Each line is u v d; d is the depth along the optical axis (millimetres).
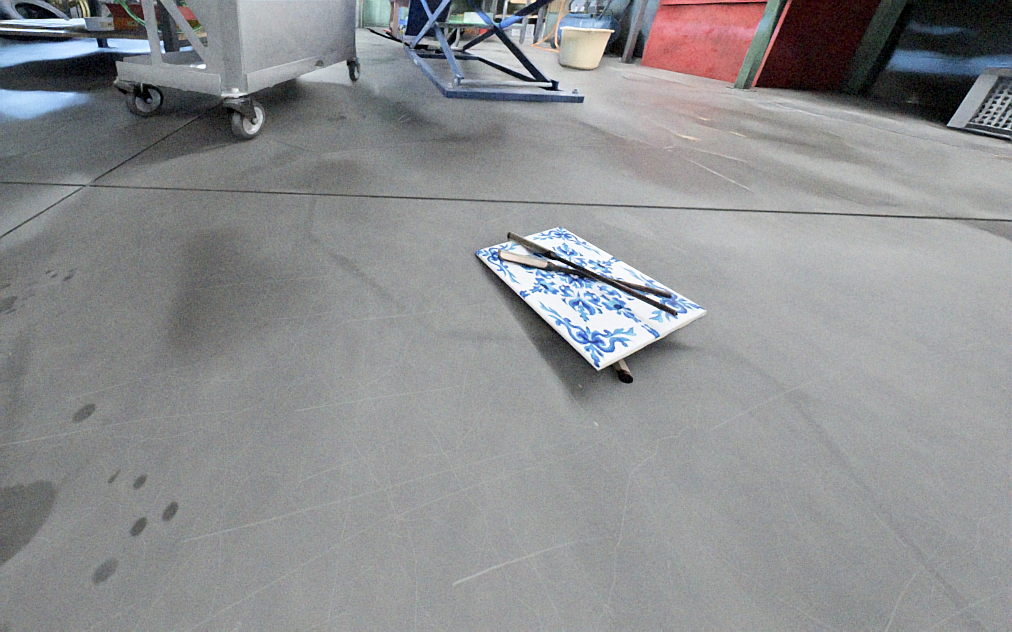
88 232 386
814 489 195
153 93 797
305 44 838
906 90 1341
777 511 186
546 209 472
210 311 293
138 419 215
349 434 212
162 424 213
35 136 649
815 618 152
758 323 304
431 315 298
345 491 186
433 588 156
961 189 589
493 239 404
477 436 213
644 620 150
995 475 205
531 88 1299
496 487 190
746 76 1425
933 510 189
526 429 218
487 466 199
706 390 246
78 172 520
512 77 1525
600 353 241
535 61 2147
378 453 203
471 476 195
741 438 218
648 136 799
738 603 155
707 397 241
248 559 162
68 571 156
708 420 227
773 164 664
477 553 167
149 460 196
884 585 162
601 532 175
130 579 155
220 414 219
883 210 508
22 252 352
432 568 162
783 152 732
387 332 280
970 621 153
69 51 1744
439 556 165
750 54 1414
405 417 222
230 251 366
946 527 182
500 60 2123
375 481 191
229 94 608
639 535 175
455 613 150
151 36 683
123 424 212
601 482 194
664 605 154
